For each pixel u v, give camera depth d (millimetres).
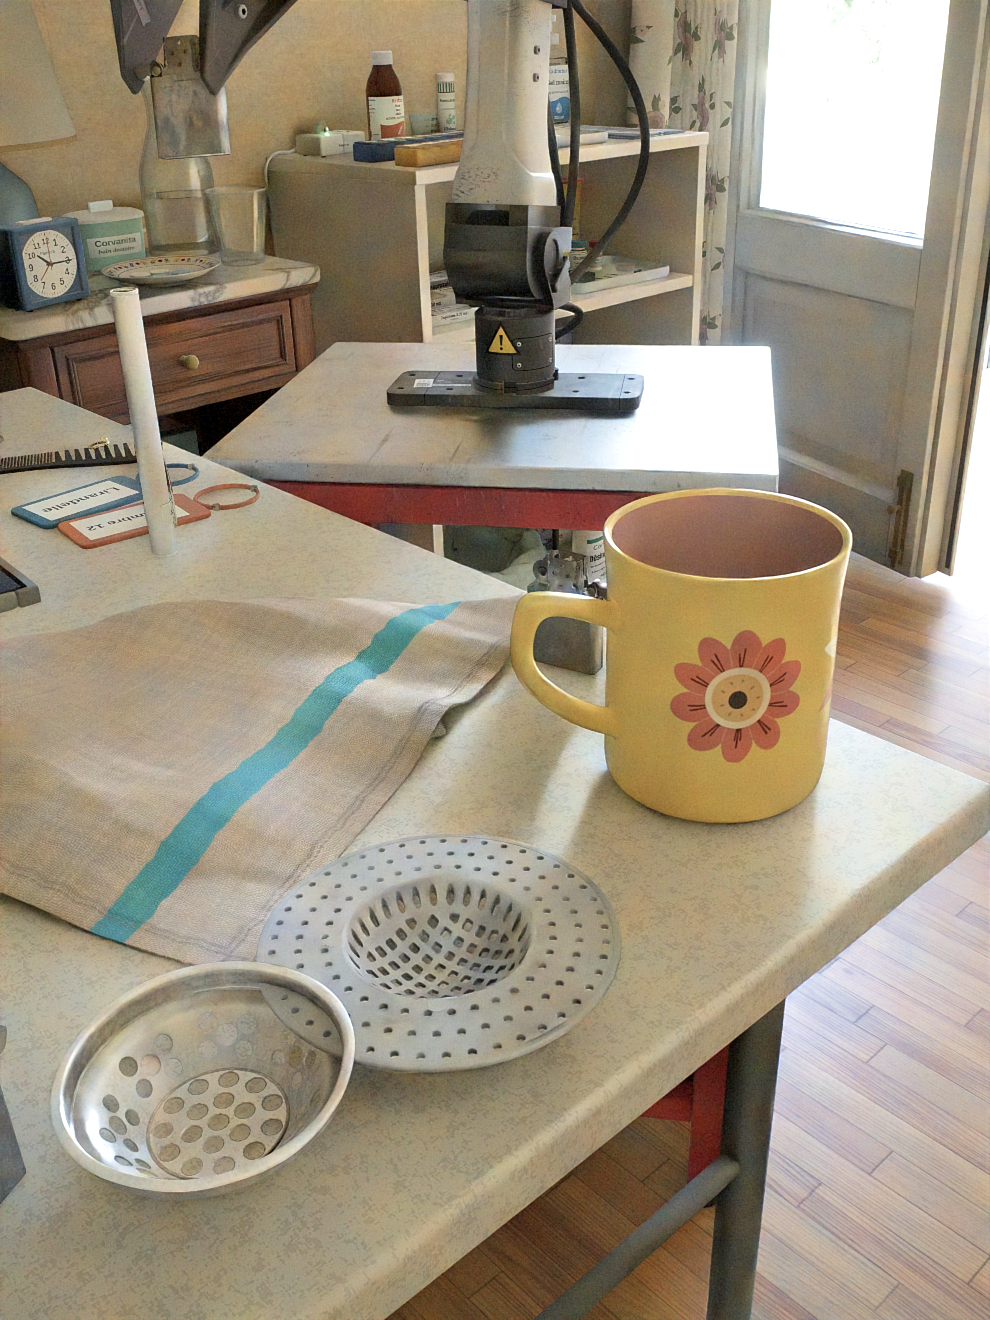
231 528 744
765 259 2488
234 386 1600
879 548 2405
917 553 2336
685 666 432
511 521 881
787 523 478
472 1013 351
